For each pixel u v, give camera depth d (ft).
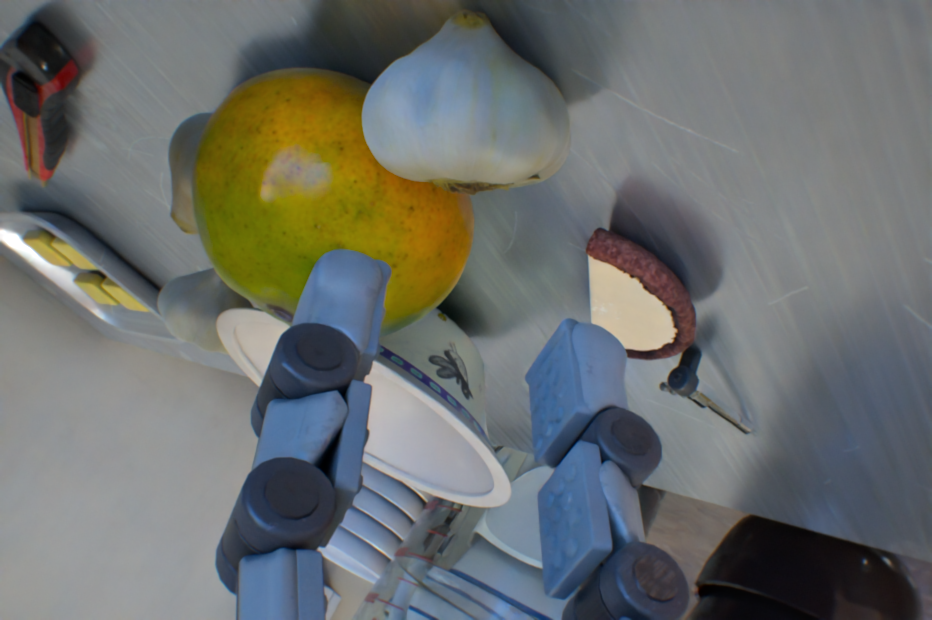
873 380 0.863
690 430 1.155
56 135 1.325
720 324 0.915
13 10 1.123
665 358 0.933
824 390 0.920
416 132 0.657
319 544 0.429
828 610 1.424
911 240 0.686
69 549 2.554
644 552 0.472
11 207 1.900
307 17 0.832
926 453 0.923
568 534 0.495
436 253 0.808
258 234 0.770
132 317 2.058
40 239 1.845
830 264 0.755
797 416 0.991
